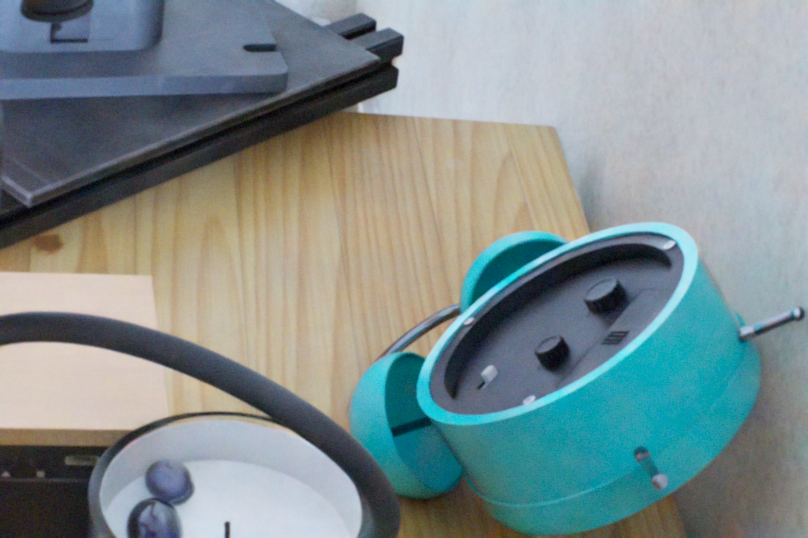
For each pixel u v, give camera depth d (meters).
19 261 0.837
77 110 0.871
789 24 0.715
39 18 0.460
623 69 0.930
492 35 1.224
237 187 0.907
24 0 0.463
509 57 1.174
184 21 0.932
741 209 0.757
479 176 0.944
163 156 0.896
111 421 0.626
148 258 0.852
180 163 0.901
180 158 0.899
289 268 0.860
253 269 0.856
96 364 0.649
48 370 0.642
